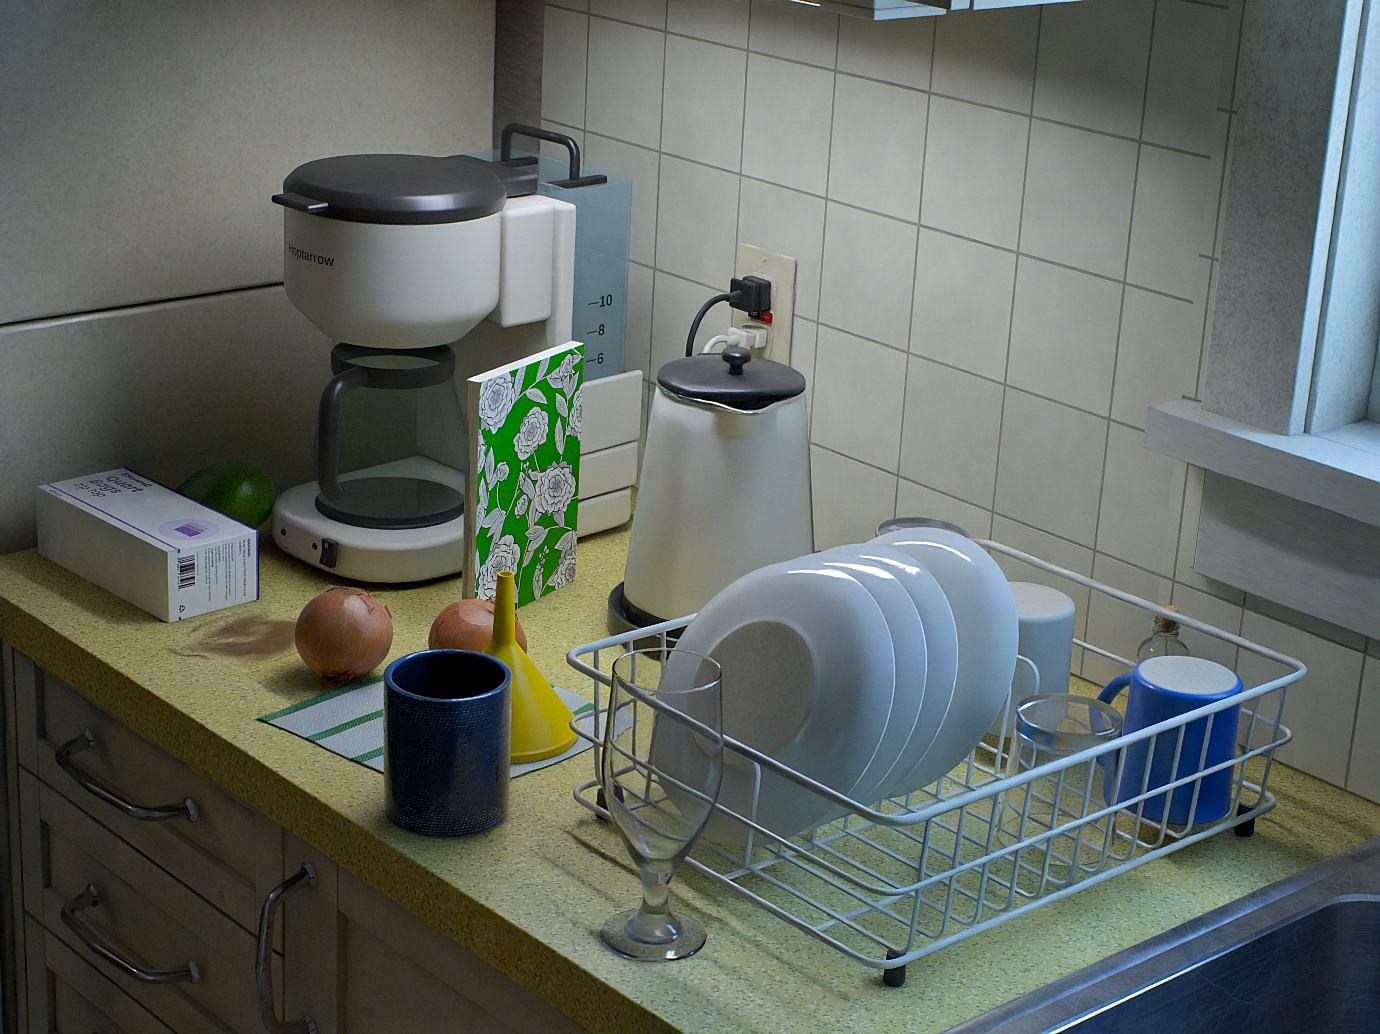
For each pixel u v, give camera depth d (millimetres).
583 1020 1594
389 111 2373
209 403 2334
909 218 2109
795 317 2234
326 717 1914
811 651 1684
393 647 2050
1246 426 1868
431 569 2170
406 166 2170
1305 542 1858
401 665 1761
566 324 2203
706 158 2282
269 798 1838
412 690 1778
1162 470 1958
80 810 2167
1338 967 1736
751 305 2226
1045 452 2044
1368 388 1892
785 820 1663
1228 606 1935
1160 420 1896
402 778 1734
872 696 1655
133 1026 2167
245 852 1980
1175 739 1745
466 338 2288
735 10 2218
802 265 2215
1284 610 1896
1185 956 1633
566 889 1681
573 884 1688
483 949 1664
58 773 2184
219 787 1975
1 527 2229
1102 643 2037
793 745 1667
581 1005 1593
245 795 1864
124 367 2265
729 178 2264
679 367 2047
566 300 2195
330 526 2183
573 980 1594
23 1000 2327
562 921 1640
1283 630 1900
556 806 1795
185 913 2057
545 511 2145
